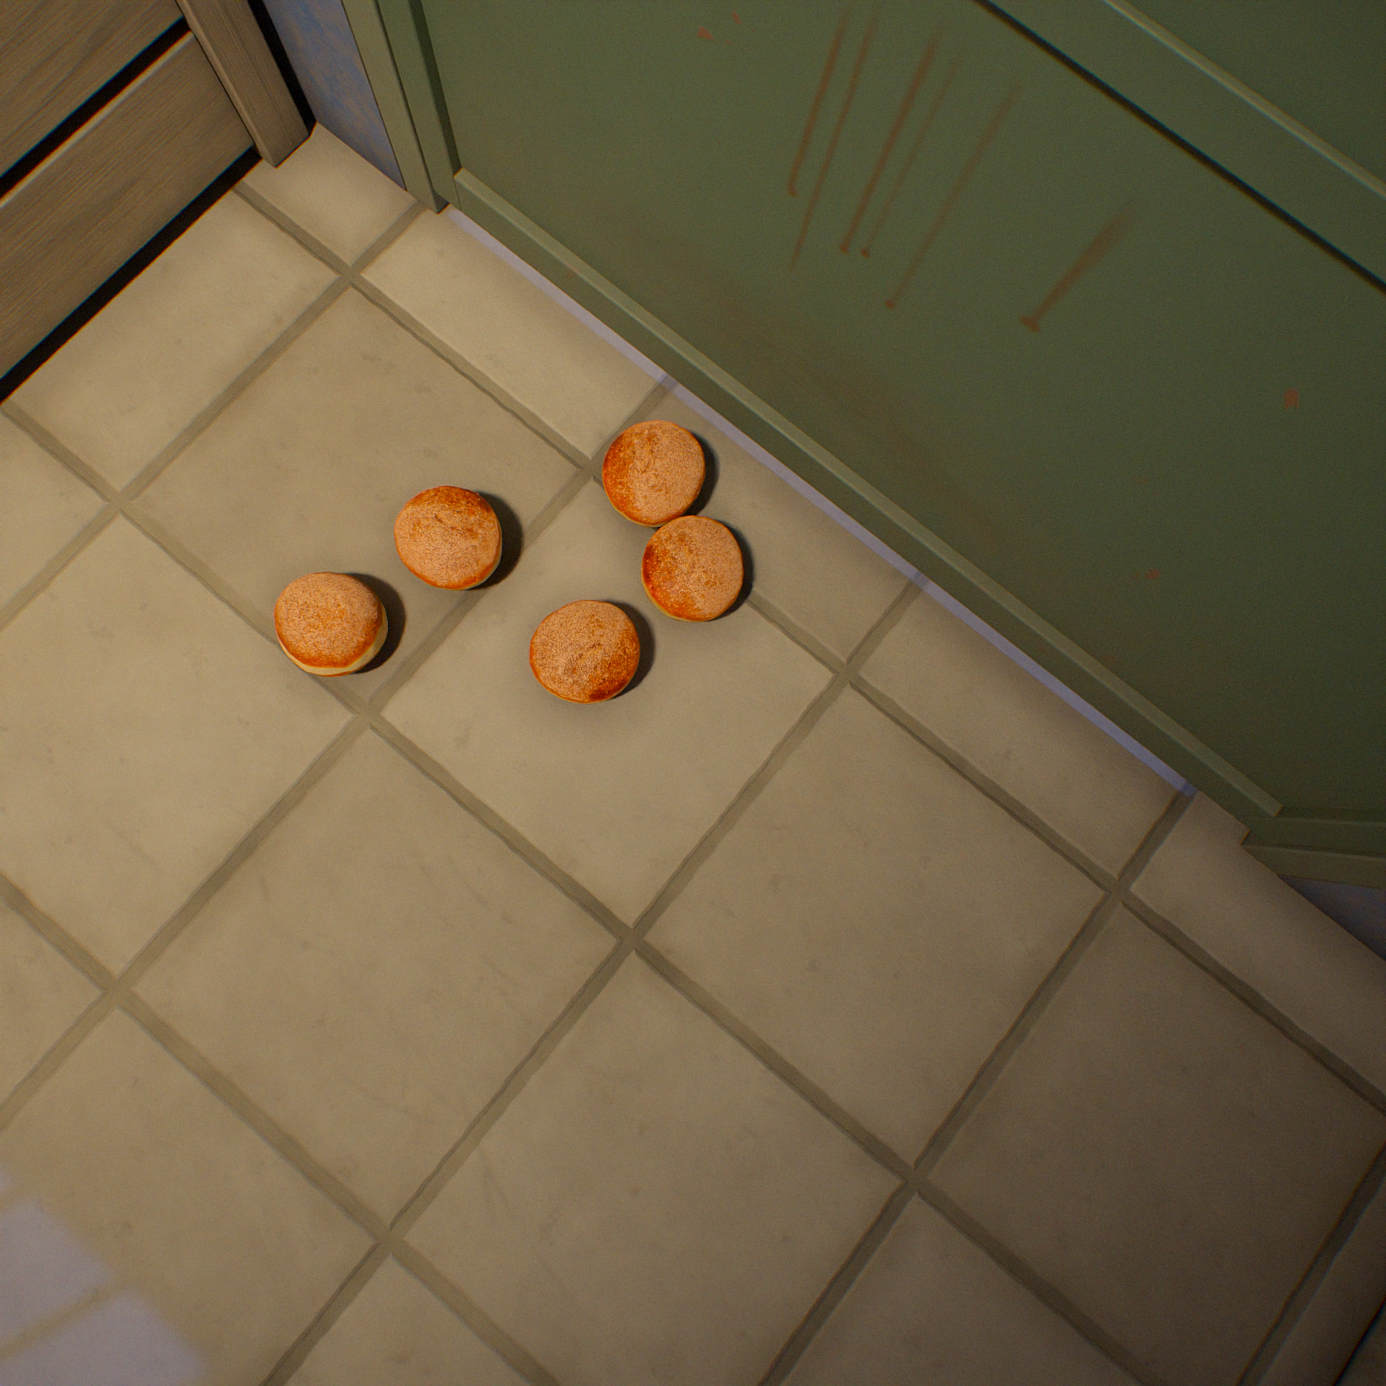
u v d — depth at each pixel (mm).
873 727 608
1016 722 612
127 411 626
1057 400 384
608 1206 550
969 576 556
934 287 379
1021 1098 570
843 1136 562
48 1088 549
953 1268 551
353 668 566
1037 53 267
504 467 630
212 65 574
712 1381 535
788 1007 574
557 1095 560
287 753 590
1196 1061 578
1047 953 586
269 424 629
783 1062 568
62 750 585
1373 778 452
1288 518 349
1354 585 354
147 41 529
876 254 387
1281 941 593
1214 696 491
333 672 560
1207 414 335
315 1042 560
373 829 583
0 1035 554
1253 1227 562
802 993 576
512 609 612
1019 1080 572
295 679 598
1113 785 607
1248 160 247
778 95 351
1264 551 373
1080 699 617
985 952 585
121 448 622
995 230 332
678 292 531
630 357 648
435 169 599
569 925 578
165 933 568
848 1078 568
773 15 321
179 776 585
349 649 551
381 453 628
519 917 577
